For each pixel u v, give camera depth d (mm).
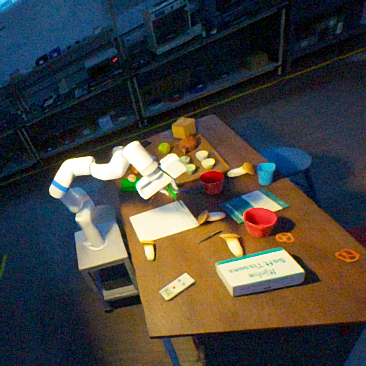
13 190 4010
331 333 1289
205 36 2876
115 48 3549
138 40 3516
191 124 1752
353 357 1053
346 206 1669
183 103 3280
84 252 1641
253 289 941
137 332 1710
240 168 1340
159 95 3680
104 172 1048
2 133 3858
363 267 862
